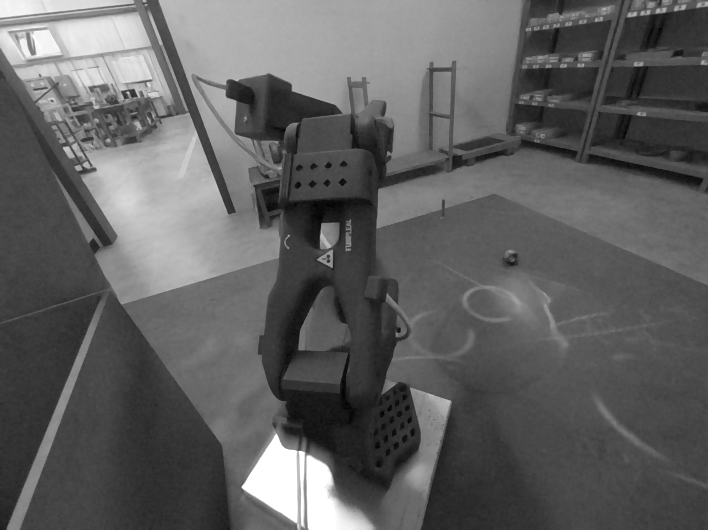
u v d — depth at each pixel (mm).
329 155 167
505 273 465
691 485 234
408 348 375
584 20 2664
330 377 150
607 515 227
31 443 221
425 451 269
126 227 3242
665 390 294
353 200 162
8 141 172
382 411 286
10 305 183
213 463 267
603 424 277
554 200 2488
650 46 2636
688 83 2522
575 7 3115
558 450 265
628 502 231
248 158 2987
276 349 159
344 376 155
